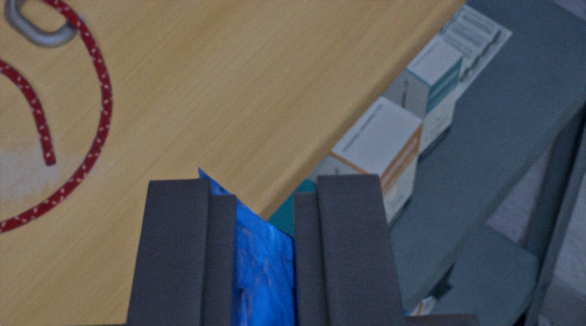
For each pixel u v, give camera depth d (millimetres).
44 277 702
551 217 1557
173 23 779
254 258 130
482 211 1217
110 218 719
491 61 1294
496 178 1233
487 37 1292
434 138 1233
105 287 700
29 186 727
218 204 128
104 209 721
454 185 1229
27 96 748
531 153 1248
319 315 110
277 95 757
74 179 722
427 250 1197
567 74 1288
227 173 733
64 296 697
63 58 767
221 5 786
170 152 739
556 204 1536
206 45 773
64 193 719
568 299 1672
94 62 759
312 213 126
